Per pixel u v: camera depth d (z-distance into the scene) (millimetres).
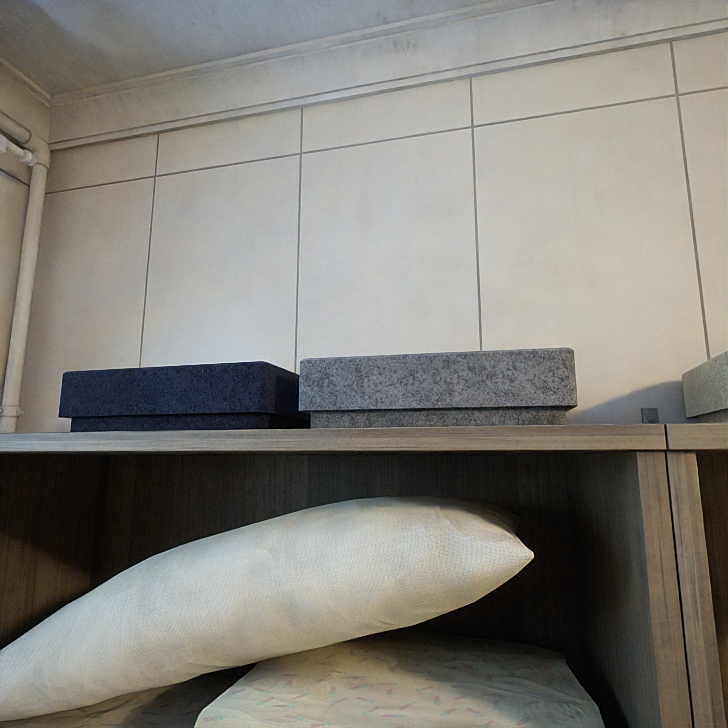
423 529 426
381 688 450
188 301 926
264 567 447
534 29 818
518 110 831
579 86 812
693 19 770
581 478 605
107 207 1012
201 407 609
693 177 745
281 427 652
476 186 826
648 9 779
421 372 551
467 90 860
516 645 597
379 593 417
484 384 534
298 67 908
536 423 526
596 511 517
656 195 753
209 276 924
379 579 415
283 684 462
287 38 868
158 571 494
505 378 531
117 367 940
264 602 437
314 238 884
